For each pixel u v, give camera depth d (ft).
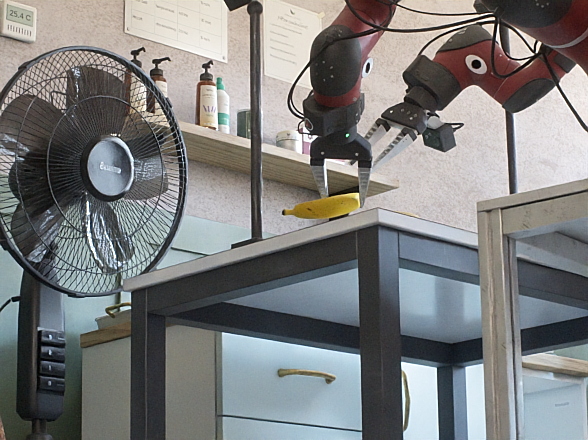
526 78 10.126
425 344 10.530
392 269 7.770
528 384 12.514
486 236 7.442
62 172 9.639
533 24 7.599
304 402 10.396
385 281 7.717
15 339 10.878
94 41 11.874
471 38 10.204
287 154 12.287
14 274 10.979
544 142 15.454
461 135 14.600
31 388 9.508
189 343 10.241
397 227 7.830
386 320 7.668
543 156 15.397
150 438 8.786
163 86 11.905
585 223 7.230
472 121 14.751
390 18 9.190
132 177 9.601
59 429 10.976
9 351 10.825
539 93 10.157
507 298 7.334
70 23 11.751
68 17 11.749
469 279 8.287
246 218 12.574
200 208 12.268
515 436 7.187
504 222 7.402
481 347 10.520
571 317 9.981
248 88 12.870
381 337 7.622
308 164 12.436
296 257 8.135
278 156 12.228
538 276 8.580
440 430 10.653
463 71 10.178
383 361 7.598
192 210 12.208
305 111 9.436
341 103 9.379
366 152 9.680
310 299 9.345
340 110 9.410
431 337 10.507
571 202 7.199
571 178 15.643
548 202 7.274
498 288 7.345
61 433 10.981
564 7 7.573
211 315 9.277
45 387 9.510
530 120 15.369
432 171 14.219
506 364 7.240
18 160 9.939
